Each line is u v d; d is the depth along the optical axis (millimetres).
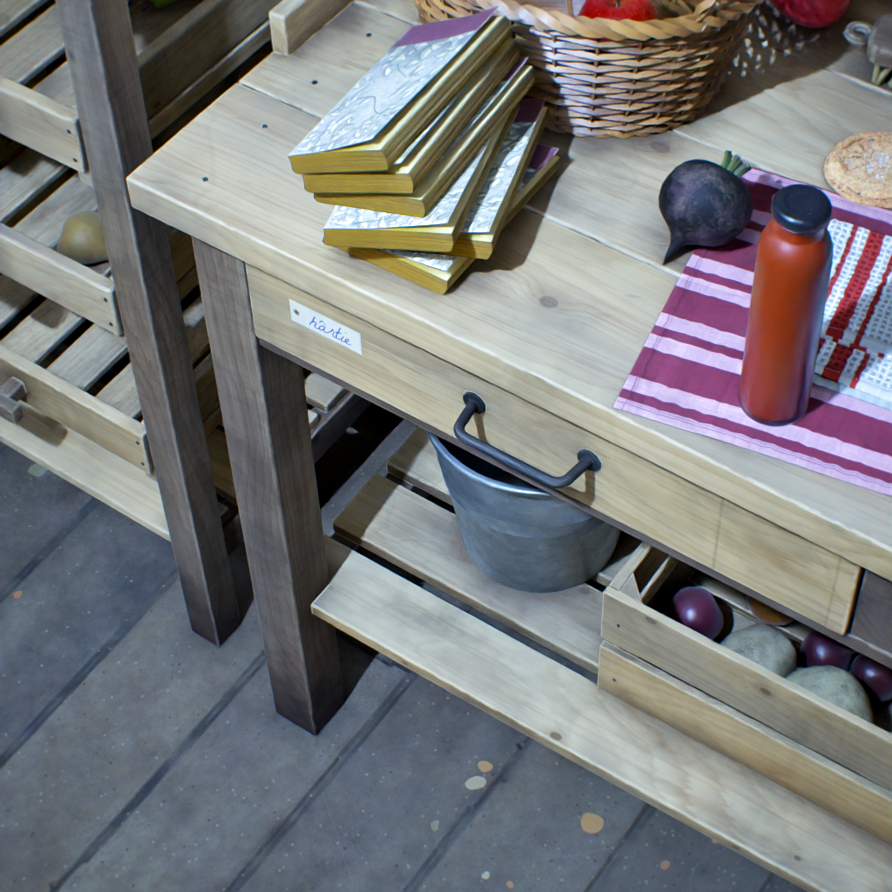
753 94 1632
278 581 2000
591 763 1914
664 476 1474
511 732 2217
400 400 1625
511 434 1560
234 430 1838
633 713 1949
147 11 1893
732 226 1467
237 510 2222
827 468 1361
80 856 2124
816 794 1856
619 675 1928
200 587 2217
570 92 1550
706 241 1478
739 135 1598
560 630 2018
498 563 2020
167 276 1859
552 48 1508
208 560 2184
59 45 1863
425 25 1507
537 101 1546
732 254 1504
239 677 2278
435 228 1427
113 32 1618
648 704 1932
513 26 1503
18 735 2231
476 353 1454
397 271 1497
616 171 1572
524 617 2031
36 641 2317
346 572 2076
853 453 1369
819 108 1619
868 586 1421
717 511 1463
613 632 1880
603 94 1547
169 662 2293
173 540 2175
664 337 1448
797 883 1829
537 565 1996
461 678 1983
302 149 1438
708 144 1592
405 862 2112
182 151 1604
